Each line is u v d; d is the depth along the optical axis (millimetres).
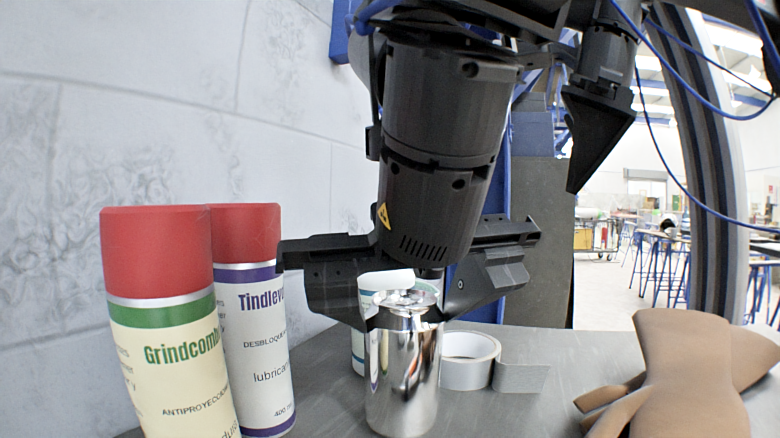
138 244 113
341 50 465
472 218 152
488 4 95
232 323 208
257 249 215
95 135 179
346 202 555
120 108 197
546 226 1346
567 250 1308
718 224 433
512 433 229
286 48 386
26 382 105
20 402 93
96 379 170
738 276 347
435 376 235
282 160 402
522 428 234
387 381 226
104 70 175
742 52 4605
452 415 267
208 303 144
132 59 198
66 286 158
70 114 154
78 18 136
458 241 157
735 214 354
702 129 439
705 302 485
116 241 110
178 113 255
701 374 167
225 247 205
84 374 160
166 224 121
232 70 309
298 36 405
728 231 383
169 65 235
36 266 134
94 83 169
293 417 244
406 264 178
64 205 159
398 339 221
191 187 278
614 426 157
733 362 181
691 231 554
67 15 125
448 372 316
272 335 225
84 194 175
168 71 236
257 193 364
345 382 331
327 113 489
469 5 95
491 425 245
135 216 112
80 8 134
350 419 263
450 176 130
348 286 168
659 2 438
